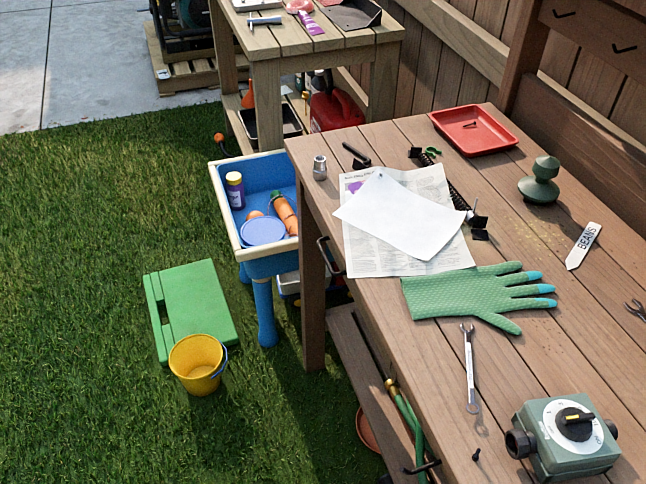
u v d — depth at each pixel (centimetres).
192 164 262.4
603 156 103.9
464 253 92.2
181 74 304.8
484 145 117.4
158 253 215.6
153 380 174.8
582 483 64.7
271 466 154.4
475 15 151.4
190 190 247.5
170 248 219.6
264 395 170.2
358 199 103.6
